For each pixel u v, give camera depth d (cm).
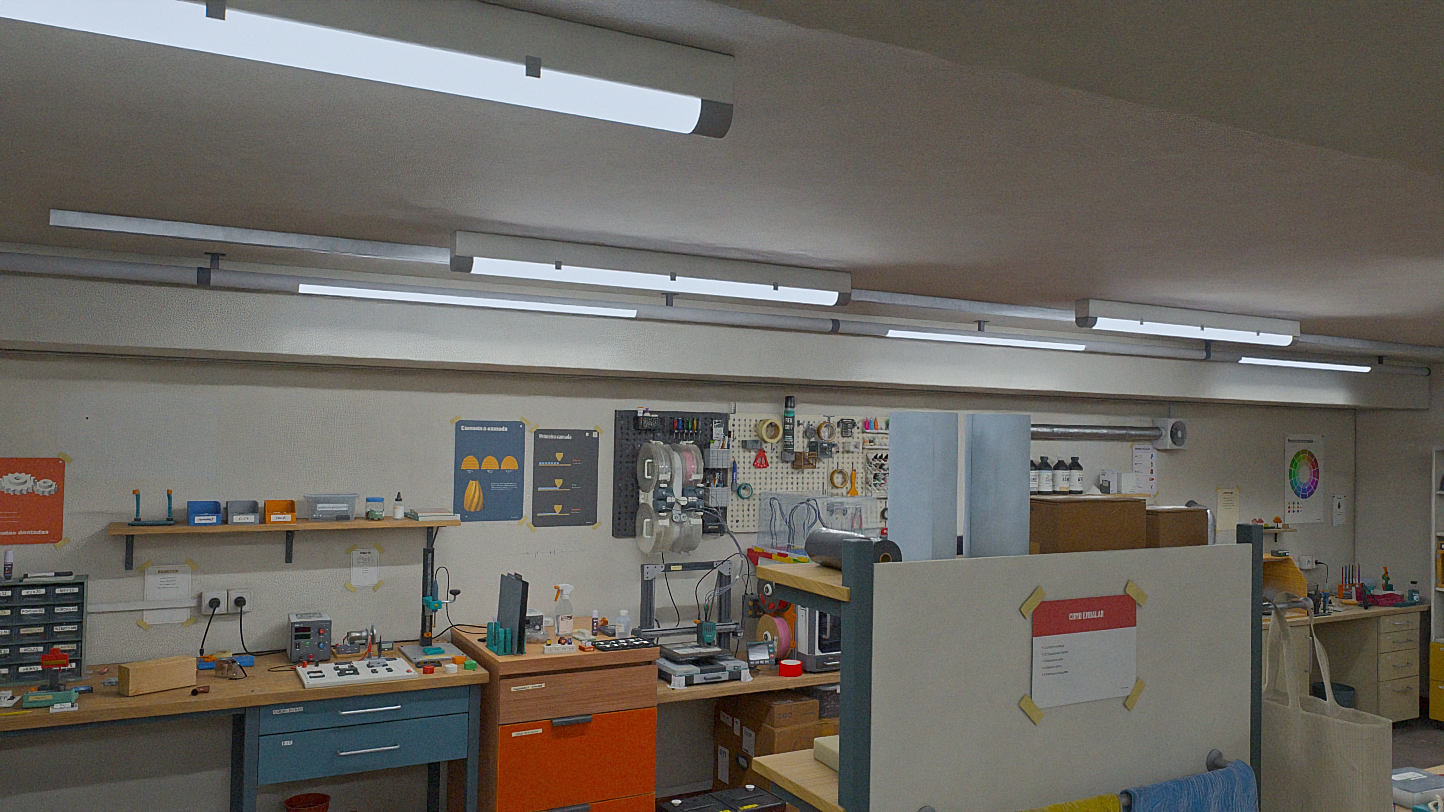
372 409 413.6
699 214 254.7
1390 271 318.8
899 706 135.4
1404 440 698.7
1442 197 221.1
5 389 356.3
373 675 353.5
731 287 322.5
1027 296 394.2
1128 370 549.9
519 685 366.4
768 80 155.5
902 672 135.7
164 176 226.0
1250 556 169.6
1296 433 696.1
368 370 413.1
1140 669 157.0
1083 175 208.6
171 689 336.3
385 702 354.2
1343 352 616.4
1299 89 89.1
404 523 393.7
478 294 369.2
